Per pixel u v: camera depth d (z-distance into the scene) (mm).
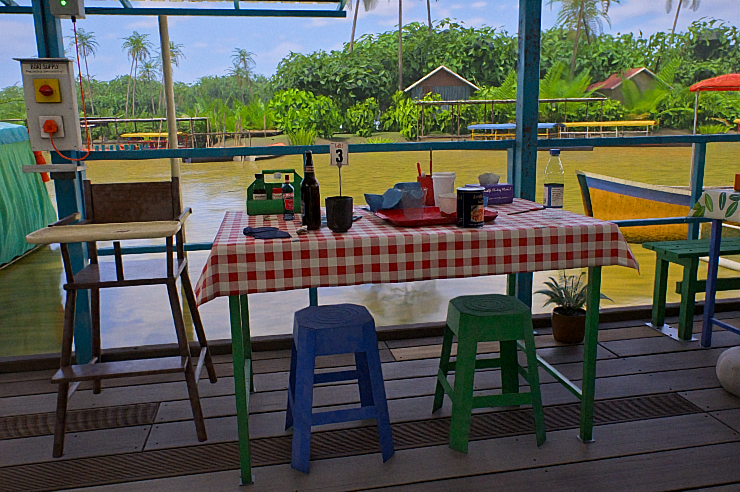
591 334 1916
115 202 2200
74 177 2491
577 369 2581
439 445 1989
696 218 3188
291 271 1664
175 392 2437
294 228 1879
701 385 2398
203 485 1795
